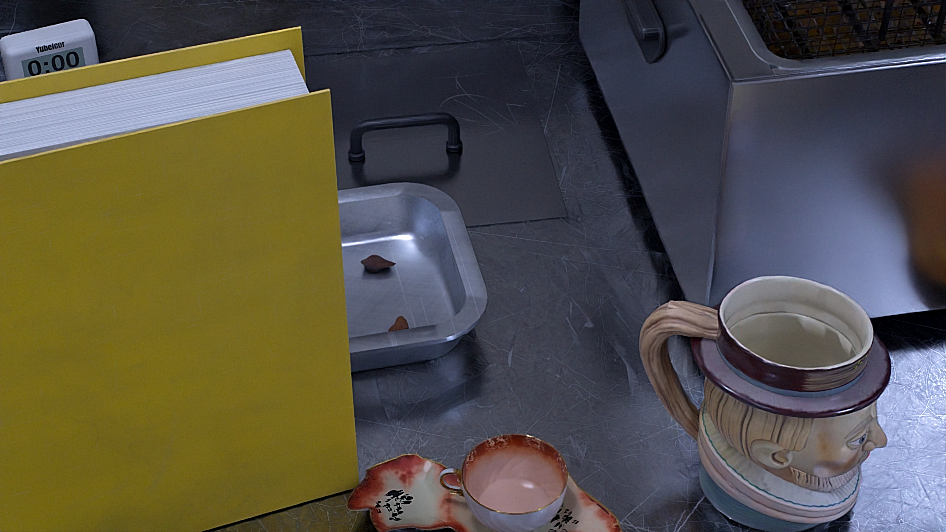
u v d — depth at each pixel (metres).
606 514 1.078
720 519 1.098
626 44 1.310
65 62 1.383
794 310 1.064
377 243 1.300
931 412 1.168
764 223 1.130
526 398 1.181
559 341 1.224
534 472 1.102
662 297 1.258
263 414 1.045
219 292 0.970
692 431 1.101
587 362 1.207
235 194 0.930
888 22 1.108
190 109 0.918
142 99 0.925
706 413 1.082
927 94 1.082
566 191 1.353
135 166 0.895
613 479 1.125
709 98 1.103
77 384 0.975
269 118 0.907
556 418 1.167
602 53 1.396
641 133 1.297
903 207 1.144
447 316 1.238
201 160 0.908
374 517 1.079
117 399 0.994
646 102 1.270
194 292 0.964
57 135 0.902
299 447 1.075
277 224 0.954
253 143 0.913
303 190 0.946
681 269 1.228
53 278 0.921
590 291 1.264
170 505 1.066
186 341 0.985
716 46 1.080
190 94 0.929
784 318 1.069
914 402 1.176
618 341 1.223
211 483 1.067
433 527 1.069
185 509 1.073
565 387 1.189
